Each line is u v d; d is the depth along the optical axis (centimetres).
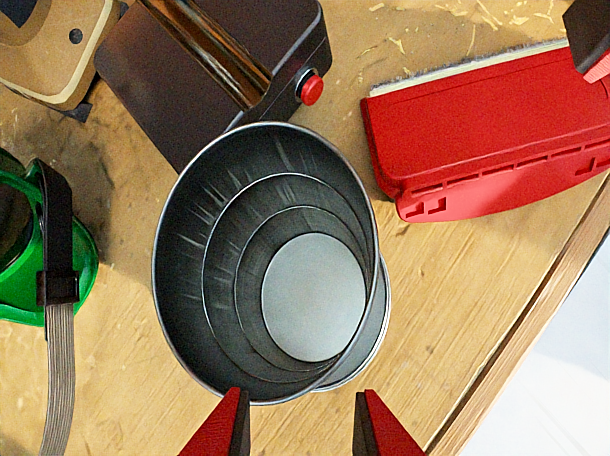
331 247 19.5
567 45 18.2
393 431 8.0
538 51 18.4
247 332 16.9
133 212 22.0
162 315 11.6
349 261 19.2
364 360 17.7
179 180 12.1
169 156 17.9
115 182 22.5
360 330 10.4
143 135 22.7
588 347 28.6
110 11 22.6
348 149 20.4
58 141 23.9
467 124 17.3
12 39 20.8
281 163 14.0
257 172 14.3
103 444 20.0
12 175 15.4
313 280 19.4
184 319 12.7
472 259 18.4
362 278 19.0
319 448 18.1
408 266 18.9
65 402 16.6
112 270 21.6
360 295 18.9
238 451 7.5
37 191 16.4
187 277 13.6
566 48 17.7
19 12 19.7
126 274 21.4
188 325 12.8
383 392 18.1
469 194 17.4
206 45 19.1
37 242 22.2
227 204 14.8
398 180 17.1
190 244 13.7
